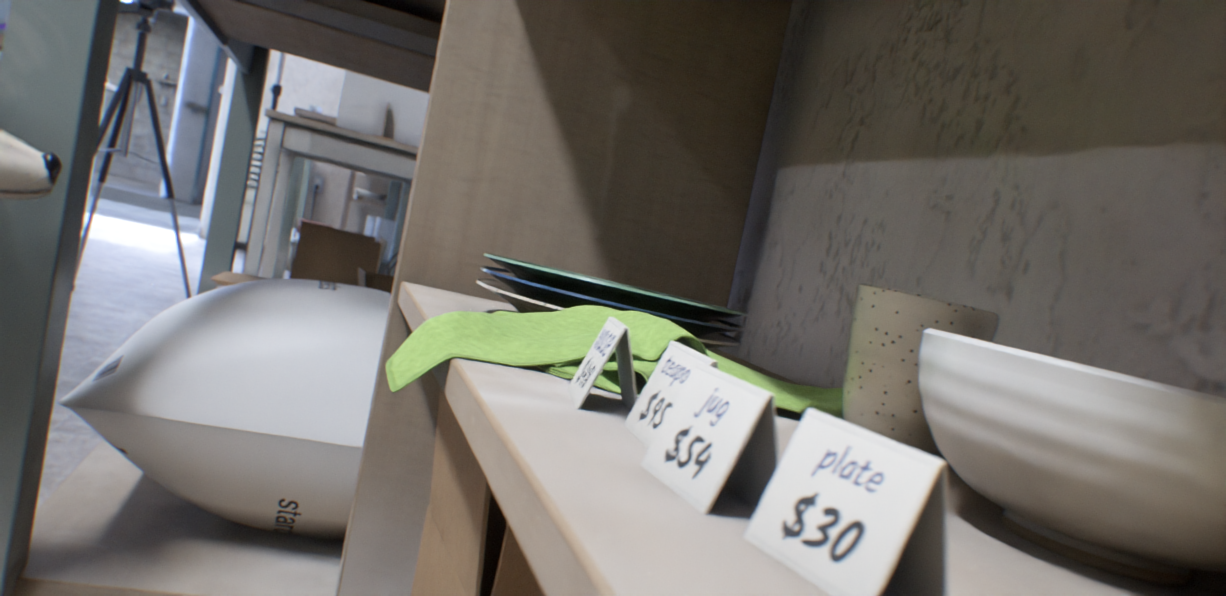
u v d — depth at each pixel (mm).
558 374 482
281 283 1184
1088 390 292
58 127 821
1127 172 522
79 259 3325
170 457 997
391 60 1612
